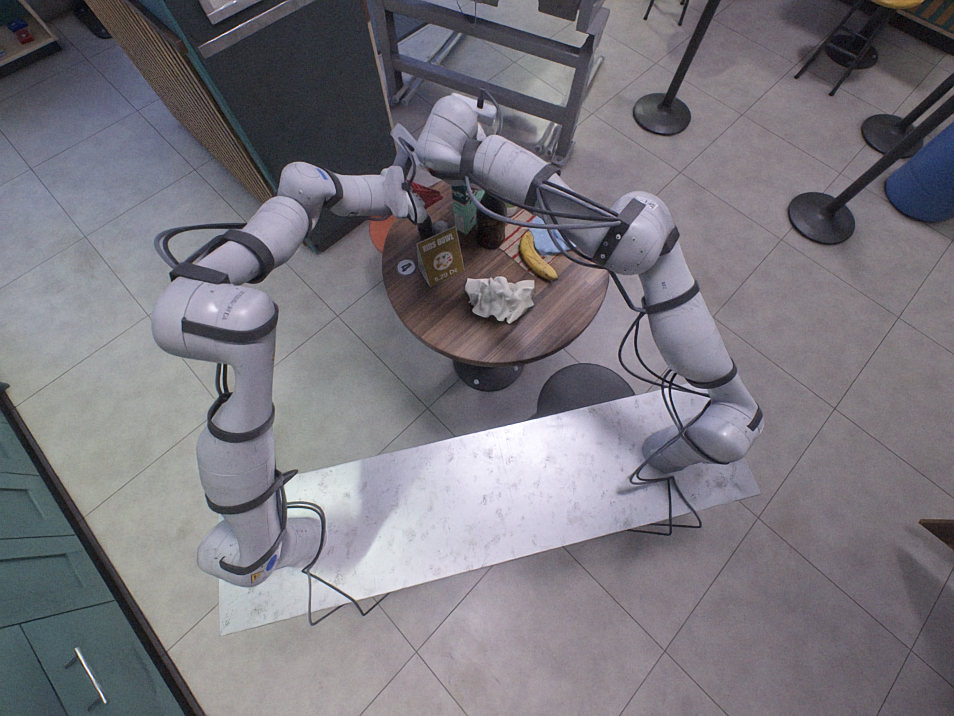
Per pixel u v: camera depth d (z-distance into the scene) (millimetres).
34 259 1911
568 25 2546
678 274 610
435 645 1382
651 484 983
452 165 591
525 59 2431
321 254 1933
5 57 2287
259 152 1380
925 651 1387
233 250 512
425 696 1332
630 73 2395
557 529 946
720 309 1846
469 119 586
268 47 1188
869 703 1335
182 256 1923
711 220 2022
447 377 1721
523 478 986
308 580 898
